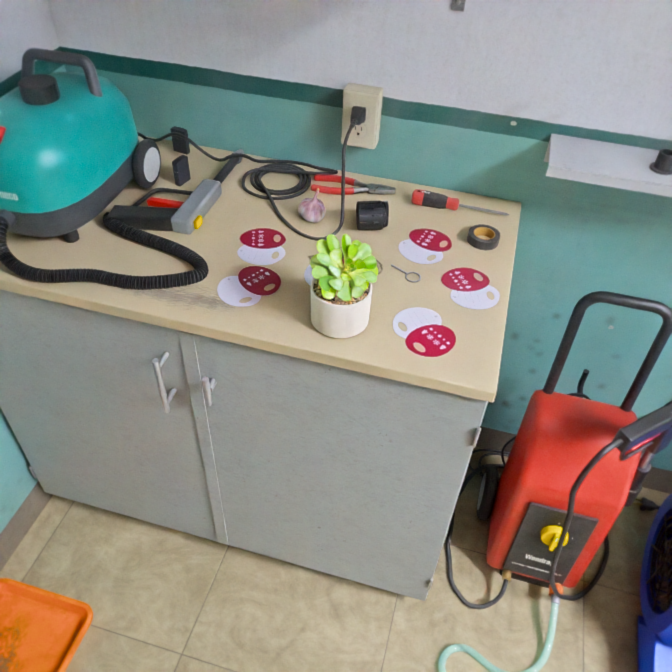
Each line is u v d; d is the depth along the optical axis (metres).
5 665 1.480
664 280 1.416
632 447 1.164
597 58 1.153
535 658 1.536
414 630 1.573
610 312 1.511
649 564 1.621
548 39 1.154
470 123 1.296
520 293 1.544
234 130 1.456
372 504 1.321
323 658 1.519
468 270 1.202
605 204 1.335
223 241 1.241
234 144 1.481
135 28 1.356
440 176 1.394
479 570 1.689
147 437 1.386
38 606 1.578
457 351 1.051
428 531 1.333
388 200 1.365
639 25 1.101
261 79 1.356
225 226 1.276
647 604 1.550
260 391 1.168
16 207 1.124
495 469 1.747
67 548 1.691
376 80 1.290
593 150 1.221
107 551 1.689
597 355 1.607
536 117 1.253
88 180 1.168
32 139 1.085
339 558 1.520
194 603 1.600
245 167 1.440
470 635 1.569
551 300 1.534
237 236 1.254
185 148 1.460
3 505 1.594
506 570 1.623
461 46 1.202
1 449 1.539
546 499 1.423
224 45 1.328
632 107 1.193
